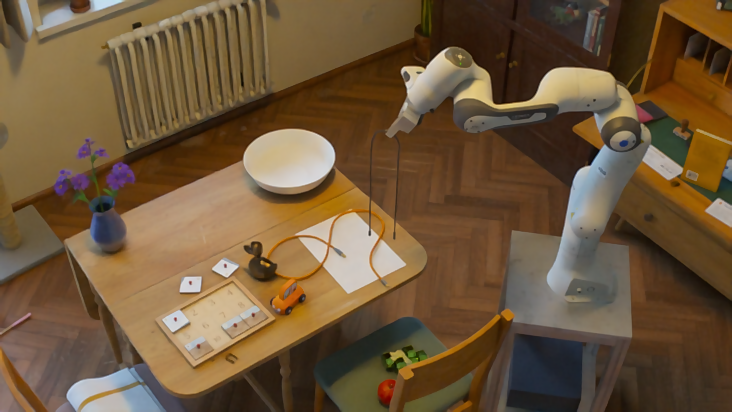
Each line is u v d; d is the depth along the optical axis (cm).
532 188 403.8
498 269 365.7
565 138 392.0
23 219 382.3
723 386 319.0
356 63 475.3
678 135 312.4
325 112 446.2
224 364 236.3
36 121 373.5
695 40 329.2
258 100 447.9
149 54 383.5
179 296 254.3
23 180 386.3
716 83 322.4
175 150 423.3
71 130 387.9
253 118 442.3
